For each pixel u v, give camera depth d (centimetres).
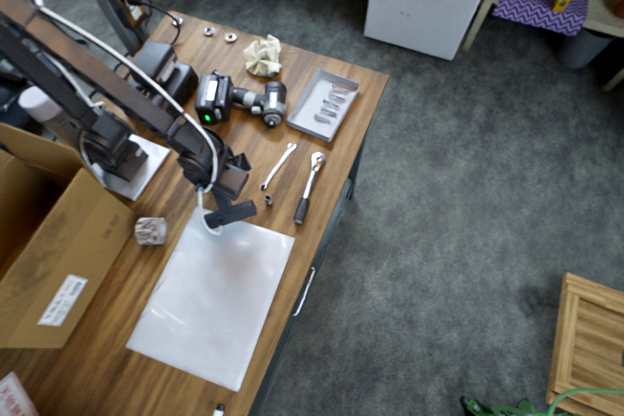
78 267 72.4
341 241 169.8
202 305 78.7
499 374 145.7
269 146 94.9
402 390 144.1
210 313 77.9
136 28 111.1
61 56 48.3
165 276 81.4
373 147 190.5
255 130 97.0
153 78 89.7
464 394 143.1
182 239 84.9
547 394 140.3
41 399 71.7
